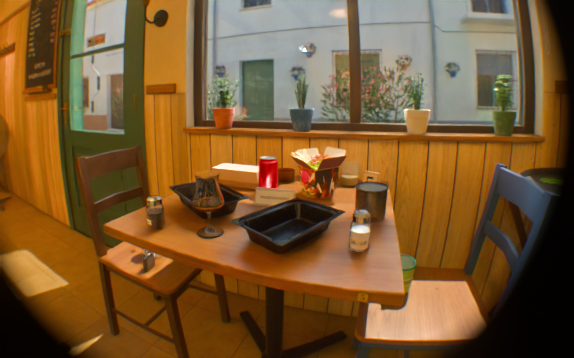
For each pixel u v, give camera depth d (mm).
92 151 1746
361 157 1092
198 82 1440
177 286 790
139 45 1486
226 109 1278
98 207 951
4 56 2415
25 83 2118
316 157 934
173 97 1422
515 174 600
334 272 456
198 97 1445
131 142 1563
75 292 1178
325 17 6526
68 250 1599
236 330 1071
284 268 478
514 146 848
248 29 7297
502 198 871
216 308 1225
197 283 1436
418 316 592
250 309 1227
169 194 1474
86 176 917
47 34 1927
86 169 923
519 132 889
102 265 904
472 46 5268
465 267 746
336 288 411
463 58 5375
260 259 512
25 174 2274
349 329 1043
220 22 7601
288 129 1259
